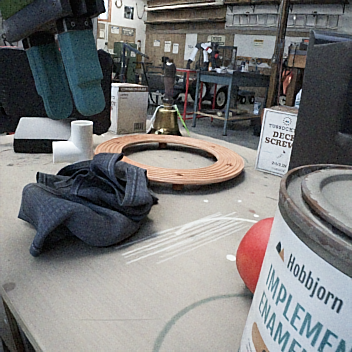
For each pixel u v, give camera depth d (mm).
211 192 413
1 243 256
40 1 215
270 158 502
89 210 252
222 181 456
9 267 227
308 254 87
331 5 7057
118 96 645
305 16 7411
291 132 472
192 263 260
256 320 119
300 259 90
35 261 239
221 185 440
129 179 277
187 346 177
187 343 179
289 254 97
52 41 277
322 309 82
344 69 289
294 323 92
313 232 84
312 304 85
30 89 498
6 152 498
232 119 4250
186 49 10757
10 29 251
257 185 453
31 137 495
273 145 494
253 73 4293
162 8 10609
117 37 11197
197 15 10082
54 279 222
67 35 227
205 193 408
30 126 502
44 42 269
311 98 365
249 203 389
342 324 77
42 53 266
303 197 110
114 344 173
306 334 88
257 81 4496
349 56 279
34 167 442
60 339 172
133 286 226
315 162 349
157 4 11271
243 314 206
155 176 394
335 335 79
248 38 8954
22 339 419
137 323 191
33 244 237
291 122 468
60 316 189
